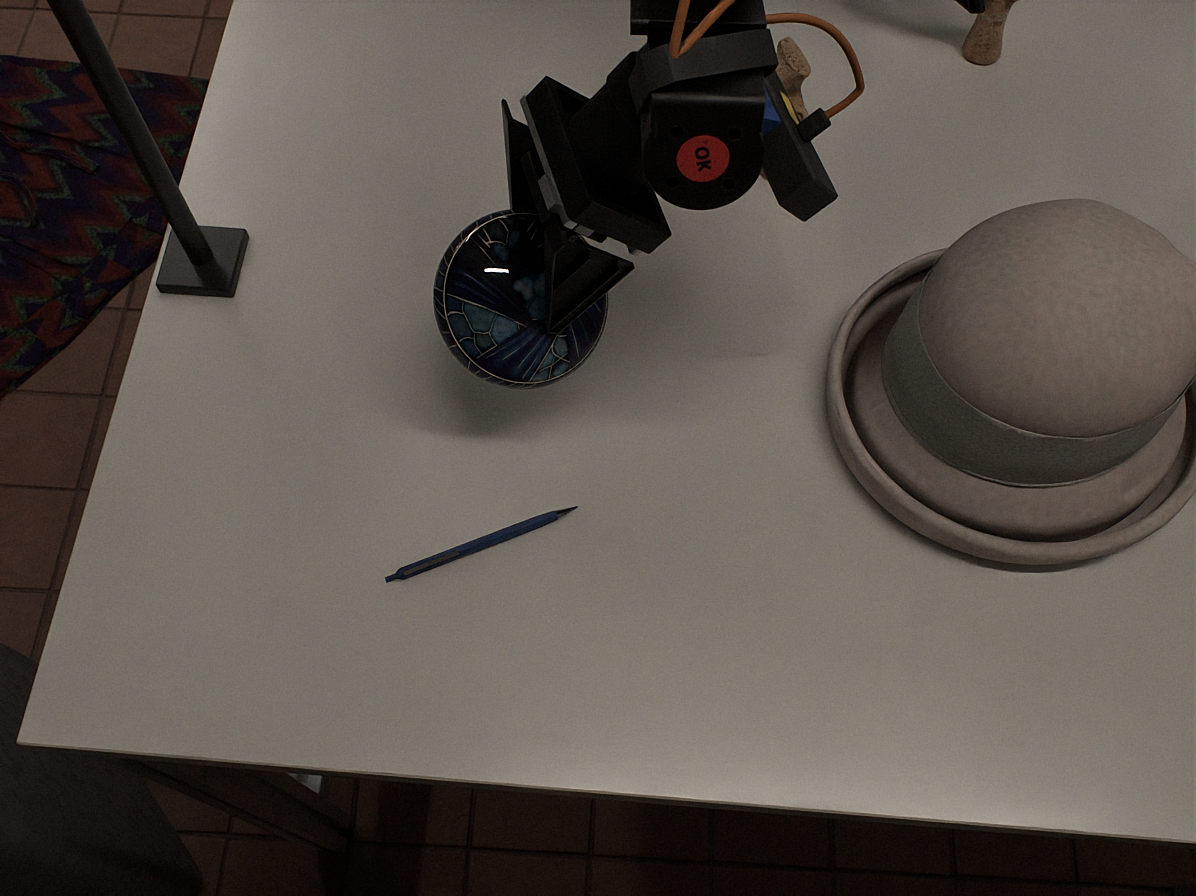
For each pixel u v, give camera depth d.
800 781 0.733
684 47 0.529
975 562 0.798
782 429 0.841
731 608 0.782
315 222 0.916
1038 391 0.694
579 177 0.627
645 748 0.741
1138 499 0.787
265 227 0.913
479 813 1.538
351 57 0.991
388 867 1.508
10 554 1.689
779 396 0.853
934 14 1.020
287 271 0.895
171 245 0.890
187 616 0.775
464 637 0.771
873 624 0.778
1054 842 1.531
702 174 0.561
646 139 0.548
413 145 0.950
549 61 0.991
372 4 1.018
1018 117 0.970
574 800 1.547
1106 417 0.699
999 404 0.709
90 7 2.156
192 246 0.860
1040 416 0.702
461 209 0.923
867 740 0.744
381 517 0.807
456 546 0.792
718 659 0.766
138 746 0.737
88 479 1.742
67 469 1.749
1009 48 1.004
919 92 0.981
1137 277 0.692
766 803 0.727
